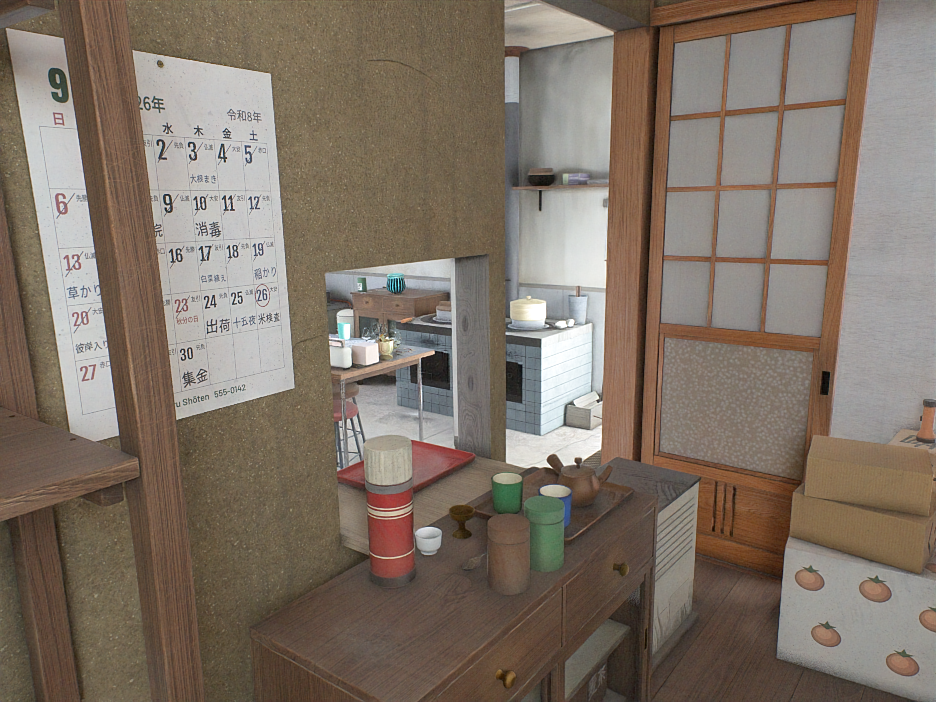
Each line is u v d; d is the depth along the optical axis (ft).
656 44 7.526
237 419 3.901
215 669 3.996
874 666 5.972
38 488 2.002
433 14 4.760
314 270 4.205
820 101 6.670
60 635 3.149
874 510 5.861
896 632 5.831
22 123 2.909
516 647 3.745
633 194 7.786
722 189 7.337
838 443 6.381
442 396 16.848
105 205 2.067
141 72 3.260
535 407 15.270
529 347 15.075
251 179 3.780
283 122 3.909
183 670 2.445
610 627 5.439
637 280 7.942
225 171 3.653
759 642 6.618
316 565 4.513
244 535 4.036
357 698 3.210
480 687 3.503
